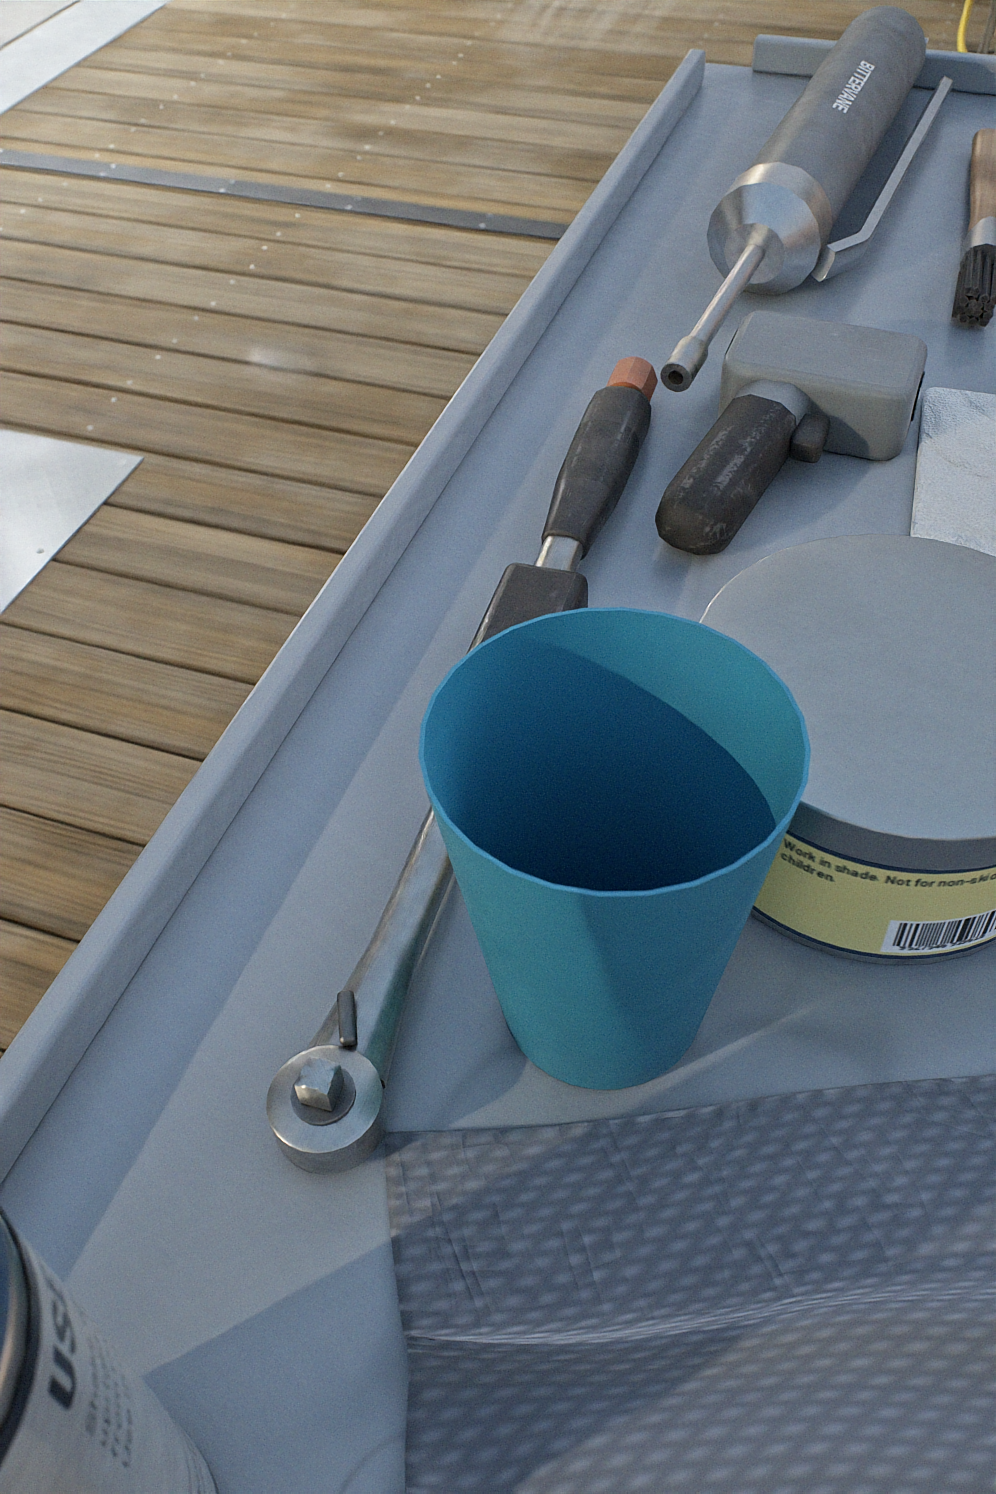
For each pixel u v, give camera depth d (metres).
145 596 1.839
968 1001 0.383
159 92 3.122
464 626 0.503
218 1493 0.294
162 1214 0.346
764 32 3.271
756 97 0.847
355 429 2.111
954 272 0.681
